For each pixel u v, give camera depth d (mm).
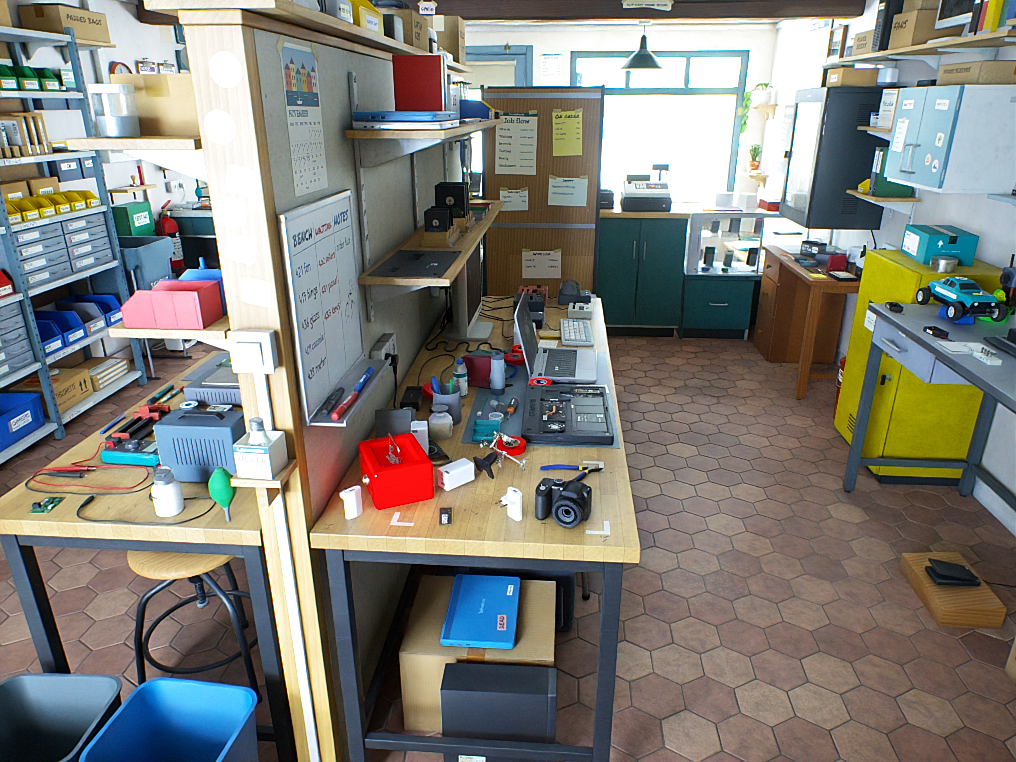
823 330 4704
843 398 3631
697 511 3061
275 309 1318
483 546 1479
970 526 2950
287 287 1346
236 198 1246
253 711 1585
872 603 2496
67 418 3763
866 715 2038
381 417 1880
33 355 3536
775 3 4559
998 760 1897
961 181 2772
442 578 2186
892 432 3174
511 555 1482
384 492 1572
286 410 1396
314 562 1554
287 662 1642
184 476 1688
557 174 3610
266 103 1242
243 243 1275
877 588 2577
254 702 1580
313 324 1472
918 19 3282
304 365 1427
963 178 2768
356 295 1771
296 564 1534
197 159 1344
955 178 2770
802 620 2413
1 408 3648
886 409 3148
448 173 3158
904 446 3195
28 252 3481
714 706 2069
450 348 2642
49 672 1749
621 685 2144
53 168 4069
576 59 6800
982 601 2377
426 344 2663
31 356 3522
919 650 2281
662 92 6832
